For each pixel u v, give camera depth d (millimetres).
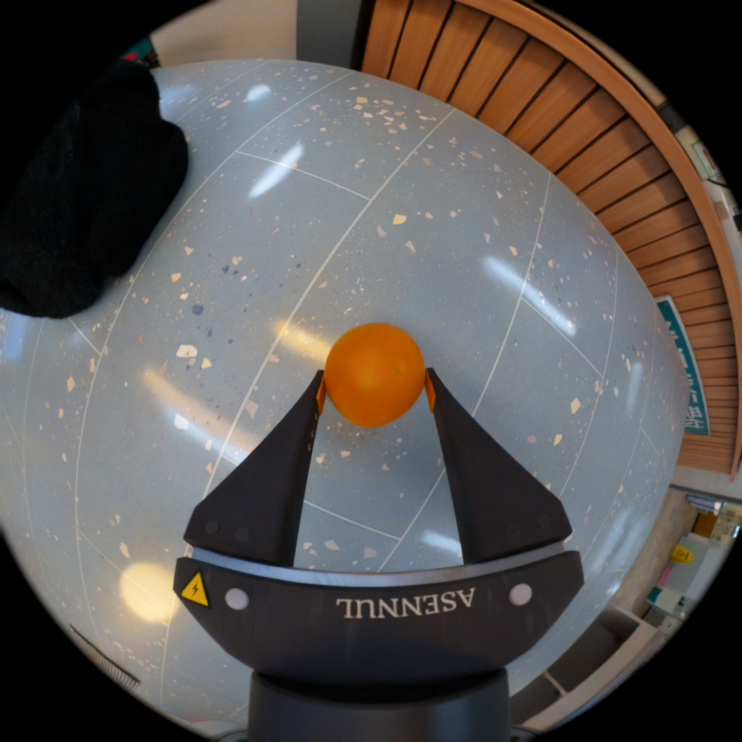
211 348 147
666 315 300
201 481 142
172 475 139
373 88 173
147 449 136
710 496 581
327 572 56
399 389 113
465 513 69
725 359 192
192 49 148
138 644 102
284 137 158
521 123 219
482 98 210
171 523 136
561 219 196
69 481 115
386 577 55
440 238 172
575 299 192
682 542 1592
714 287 150
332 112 165
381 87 175
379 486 160
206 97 145
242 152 152
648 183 152
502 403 174
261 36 159
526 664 182
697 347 270
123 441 133
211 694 109
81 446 123
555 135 203
